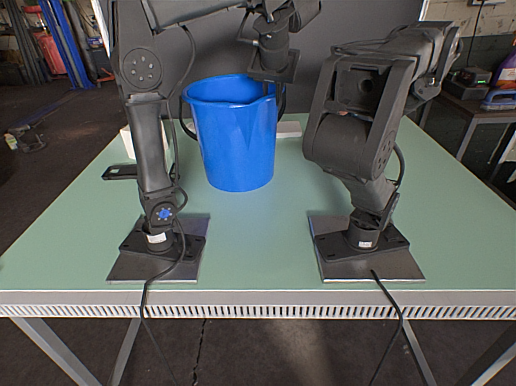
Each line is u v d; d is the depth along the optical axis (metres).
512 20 1.386
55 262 0.633
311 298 0.524
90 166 0.990
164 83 1.220
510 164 1.849
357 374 1.223
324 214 0.707
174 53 1.147
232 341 1.371
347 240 0.593
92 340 1.419
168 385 1.234
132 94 0.425
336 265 0.562
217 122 0.676
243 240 0.652
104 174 0.921
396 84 0.263
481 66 1.514
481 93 1.347
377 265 0.556
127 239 0.646
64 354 0.800
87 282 0.582
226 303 0.526
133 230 0.670
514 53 1.396
